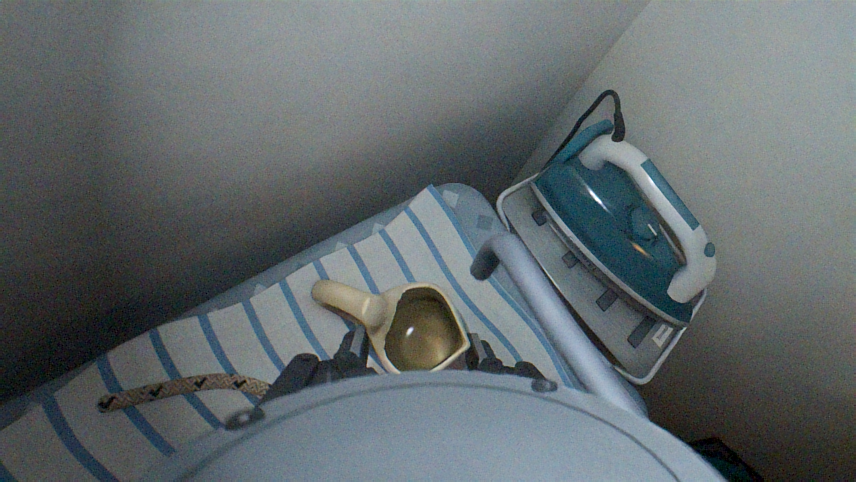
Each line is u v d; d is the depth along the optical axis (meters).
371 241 0.228
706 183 0.490
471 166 0.500
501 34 0.281
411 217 0.266
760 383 0.602
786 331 0.518
